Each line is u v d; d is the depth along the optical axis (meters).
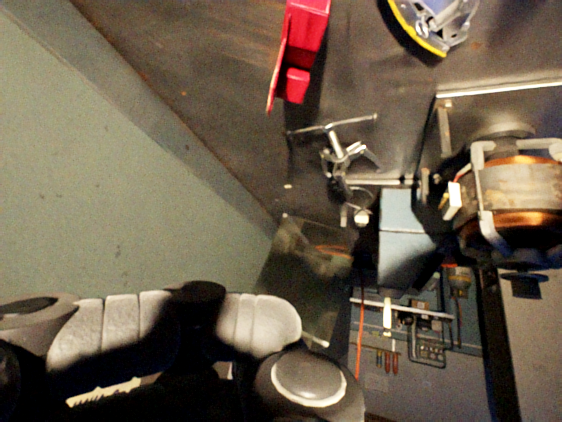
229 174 0.651
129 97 0.389
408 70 0.314
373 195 0.600
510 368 2.499
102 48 0.350
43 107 0.317
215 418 0.076
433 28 0.256
